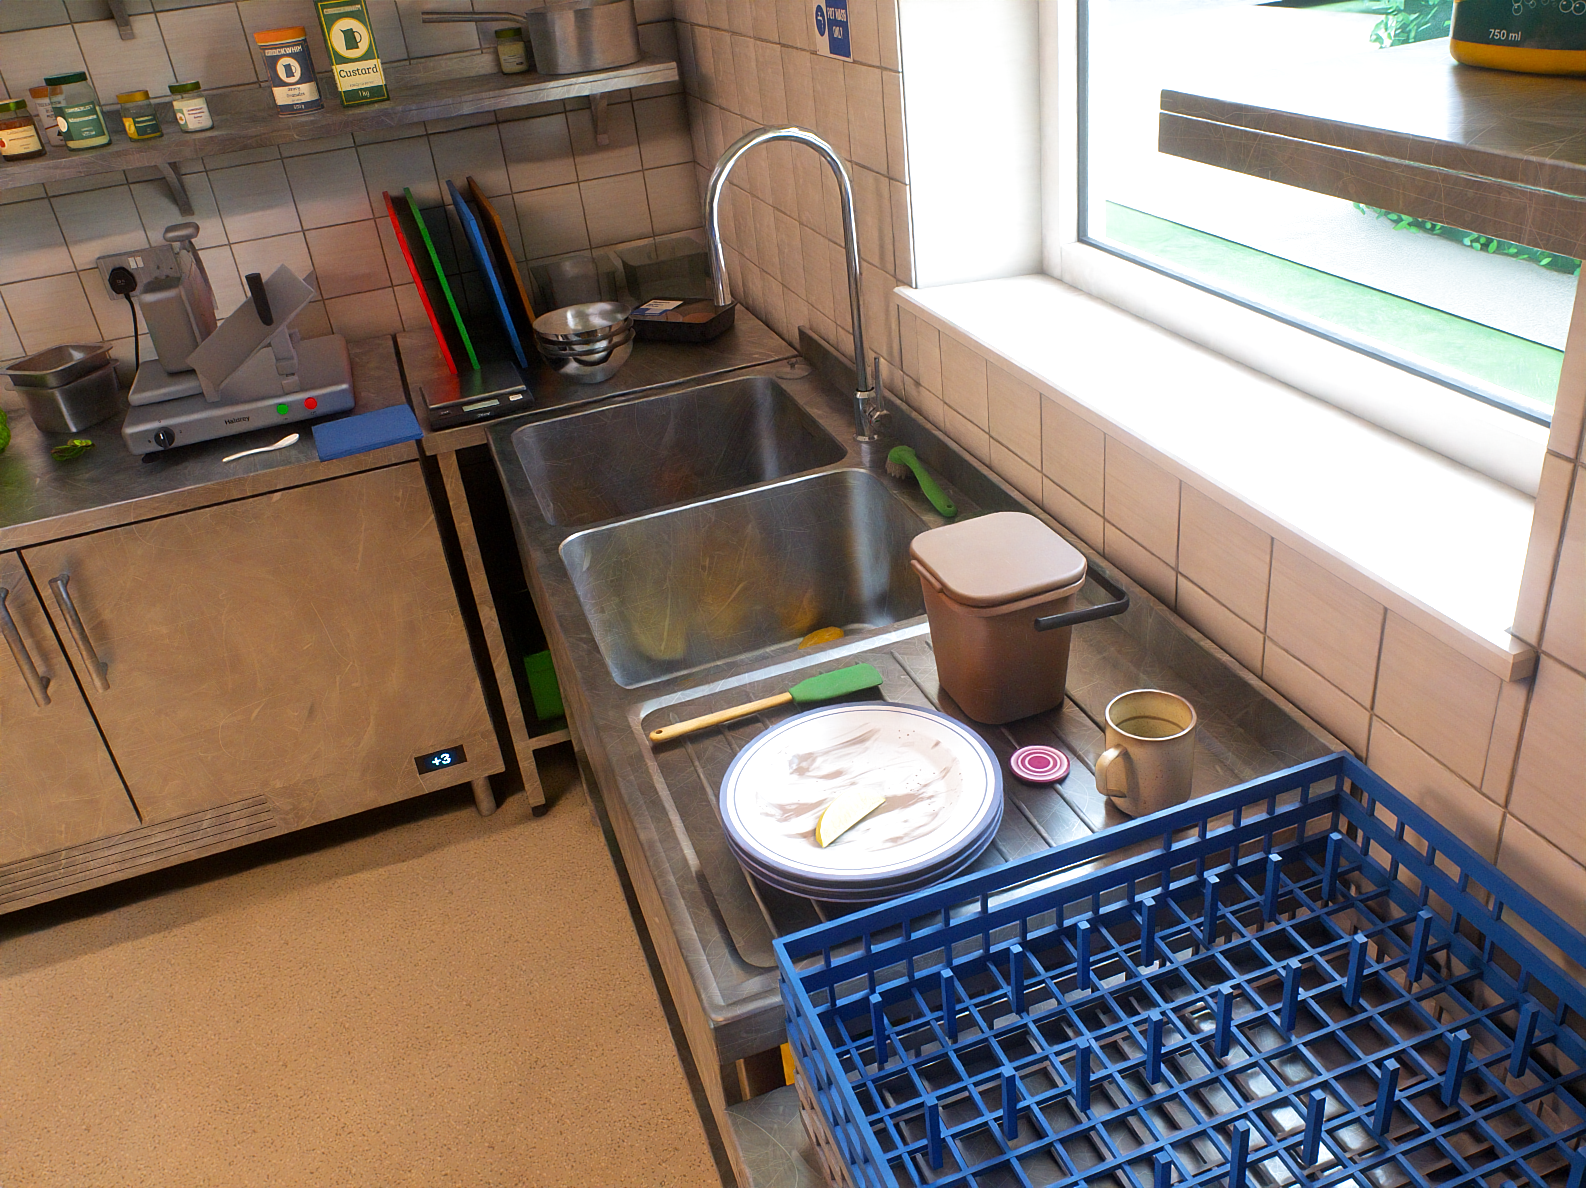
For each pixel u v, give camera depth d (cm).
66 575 219.0
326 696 244.9
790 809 122.8
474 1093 213.2
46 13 242.9
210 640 232.7
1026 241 187.4
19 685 225.0
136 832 249.5
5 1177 208.7
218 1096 218.6
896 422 203.6
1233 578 129.2
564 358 236.9
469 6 265.7
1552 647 92.7
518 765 293.1
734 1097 182.6
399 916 253.1
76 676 228.9
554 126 281.3
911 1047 103.1
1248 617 128.4
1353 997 93.5
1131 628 147.1
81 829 240.3
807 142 182.0
